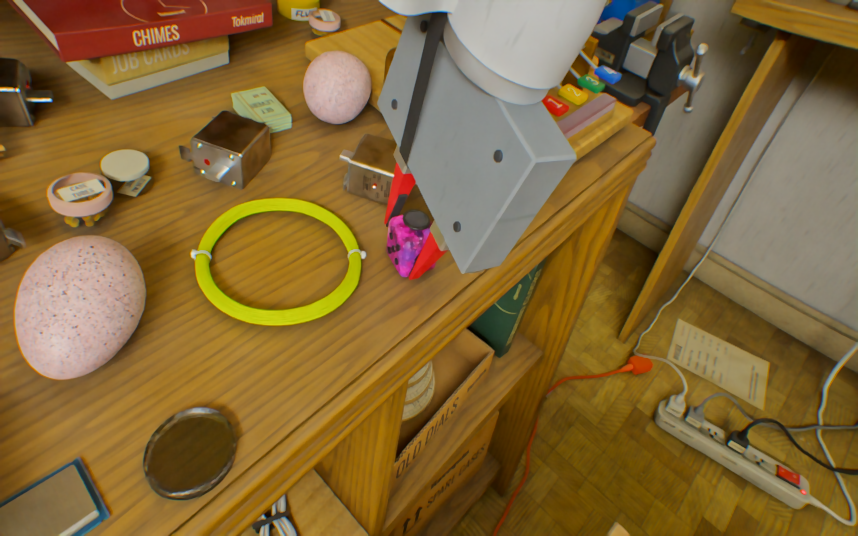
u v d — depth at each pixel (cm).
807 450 127.1
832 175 132.7
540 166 29.6
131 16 50.5
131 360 35.3
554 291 79.7
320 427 34.2
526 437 97.0
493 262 36.0
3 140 47.4
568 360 133.6
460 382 78.9
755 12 91.5
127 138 50.1
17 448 31.1
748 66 134.7
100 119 51.3
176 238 42.8
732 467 119.5
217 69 60.3
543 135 30.4
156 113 53.3
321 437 35.2
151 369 35.1
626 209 167.2
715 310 152.9
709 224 153.6
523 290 77.5
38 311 30.7
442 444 72.7
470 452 92.0
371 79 59.7
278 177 49.6
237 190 47.6
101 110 52.2
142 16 50.9
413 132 36.7
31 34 58.6
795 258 143.5
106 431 32.1
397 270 43.3
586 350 136.6
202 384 34.8
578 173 57.1
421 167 37.3
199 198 46.2
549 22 27.3
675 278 156.1
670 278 146.7
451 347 82.9
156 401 33.7
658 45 69.0
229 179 47.5
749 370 140.1
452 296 42.9
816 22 87.7
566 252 75.8
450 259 45.7
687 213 116.9
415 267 41.6
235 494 30.8
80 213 40.4
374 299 41.5
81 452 31.2
